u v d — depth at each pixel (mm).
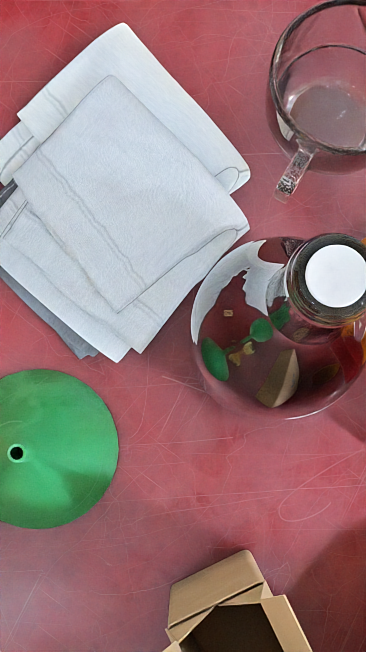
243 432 601
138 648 590
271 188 613
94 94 586
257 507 597
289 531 596
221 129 616
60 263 592
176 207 586
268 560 594
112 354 589
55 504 578
